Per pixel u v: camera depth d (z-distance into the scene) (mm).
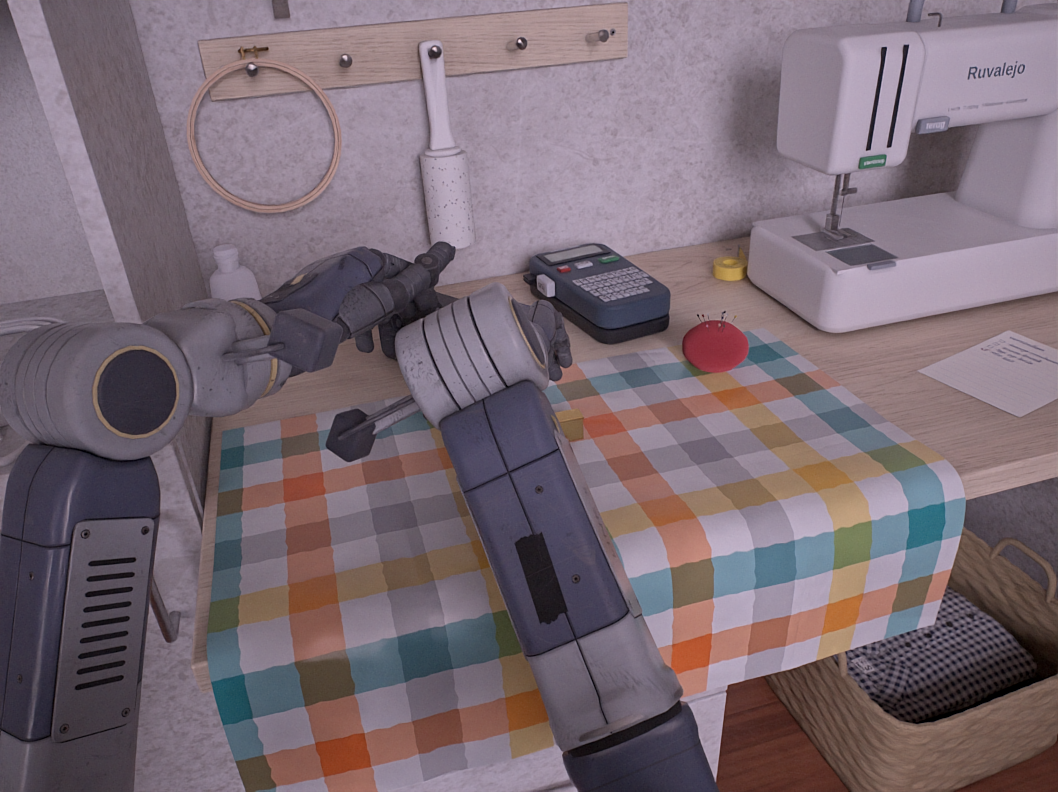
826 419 721
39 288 888
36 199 845
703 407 750
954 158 1175
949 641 1265
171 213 809
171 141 878
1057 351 804
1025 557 1431
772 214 1135
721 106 1036
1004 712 1100
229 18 837
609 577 380
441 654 550
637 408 755
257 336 436
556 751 685
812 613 636
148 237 673
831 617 647
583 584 378
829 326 847
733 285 990
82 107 537
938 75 775
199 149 889
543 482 393
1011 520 1447
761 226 941
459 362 413
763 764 1258
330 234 975
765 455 678
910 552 640
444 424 419
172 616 694
